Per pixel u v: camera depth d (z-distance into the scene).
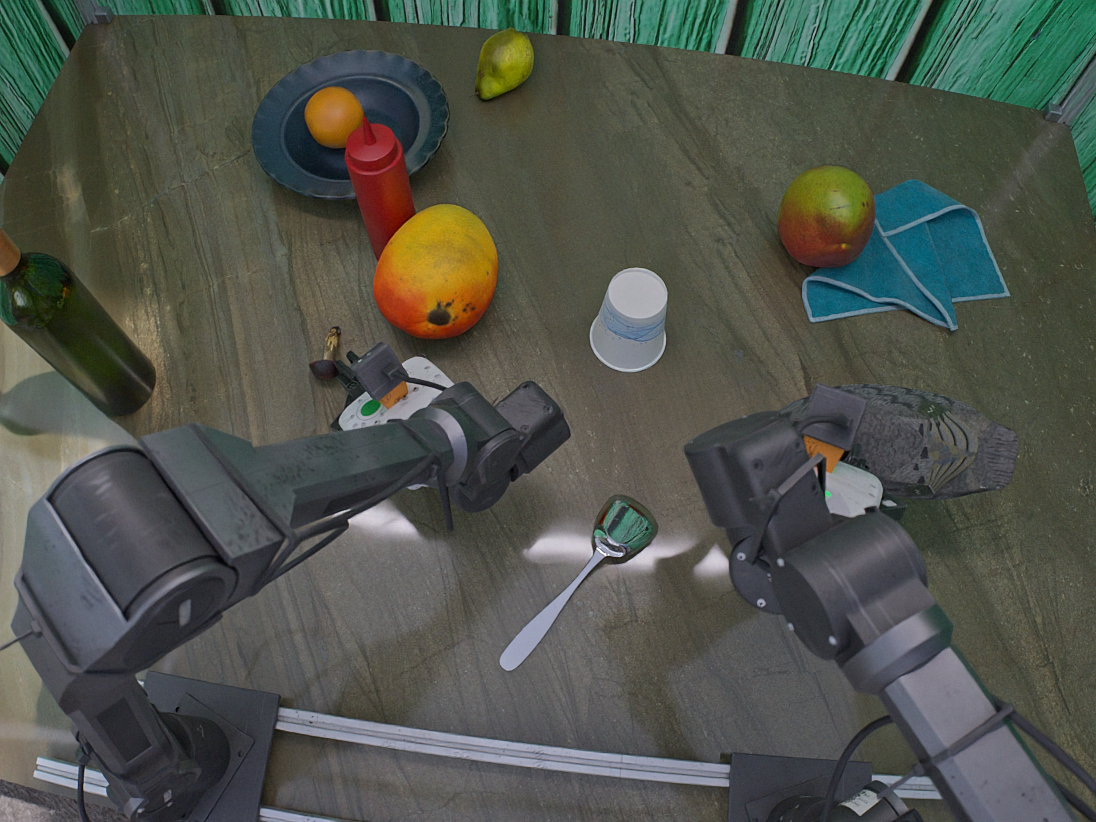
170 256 0.902
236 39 1.040
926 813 0.688
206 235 0.914
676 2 0.974
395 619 0.752
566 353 0.862
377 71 0.965
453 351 0.861
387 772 0.699
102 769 0.537
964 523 0.797
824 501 0.426
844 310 0.887
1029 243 0.936
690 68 1.028
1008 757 0.326
